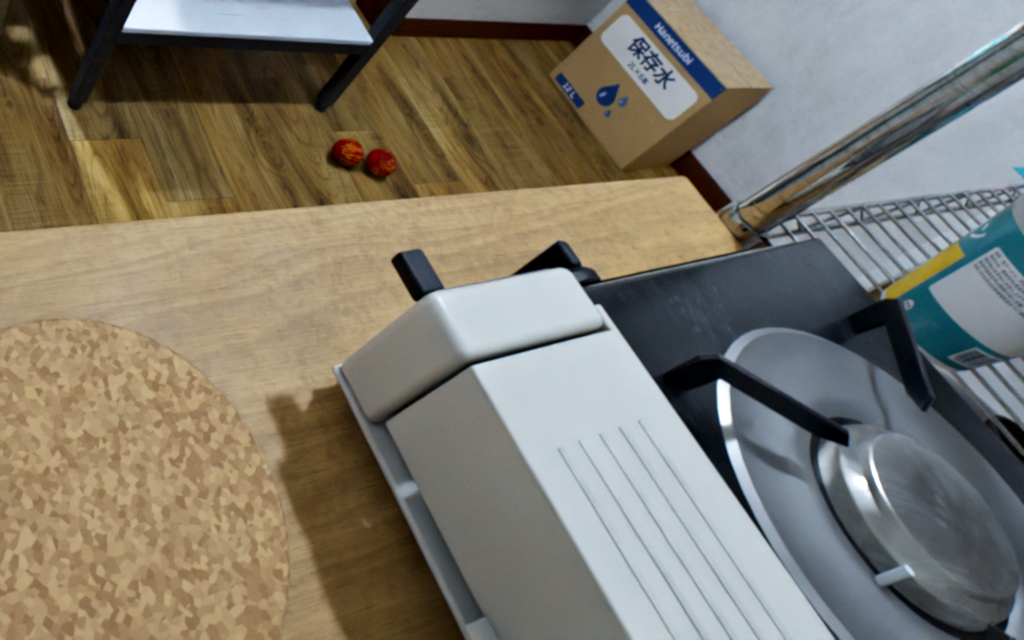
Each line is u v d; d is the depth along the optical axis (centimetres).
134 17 152.1
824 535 35.6
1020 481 42.4
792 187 55.9
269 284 42.4
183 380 36.3
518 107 217.2
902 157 181.8
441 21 219.9
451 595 33.6
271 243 44.2
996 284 51.2
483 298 34.4
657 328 40.5
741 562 30.4
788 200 56.2
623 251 53.6
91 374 35.0
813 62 195.6
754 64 206.5
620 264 52.7
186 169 164.9
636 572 28.6
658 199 58.5
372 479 37.5
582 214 54.6
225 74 186.7
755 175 207.0
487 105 213.1
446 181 189.0
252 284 42.1
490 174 195.9
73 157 157.3
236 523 33.1
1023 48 46.1
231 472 34.4
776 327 43.6
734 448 37.0
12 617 28.5
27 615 28.7
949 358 54.5
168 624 30.0
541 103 222.0
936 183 176.9
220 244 43.0
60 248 39.6
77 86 160.5
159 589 30.7
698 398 38.5
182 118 173.5
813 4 195.3
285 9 169.3
